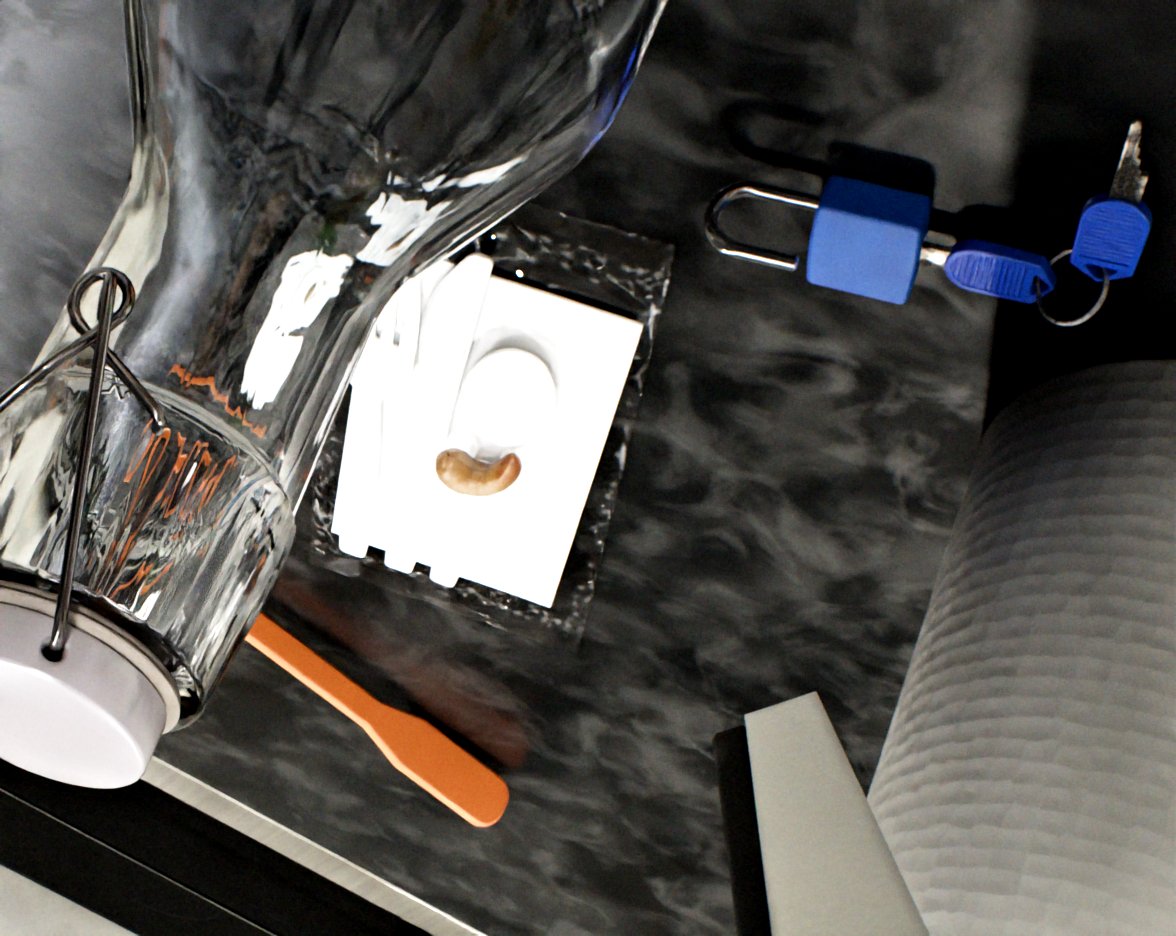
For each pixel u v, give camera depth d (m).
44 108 0.717
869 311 0.654
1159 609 0.587
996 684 0.597
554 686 0.900
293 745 1.033
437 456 0.765
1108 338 0.628
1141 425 0.615
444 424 0.767
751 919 0.117
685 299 0.679
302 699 0.991
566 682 0.894
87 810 2.800
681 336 0.694
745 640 0.822
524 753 0.957
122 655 0.343
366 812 1.063
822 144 0.607
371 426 0.783
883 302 0.649
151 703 0.347
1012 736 0.585
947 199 0.607
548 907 1.076
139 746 0.346
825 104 0.595
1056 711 0.583
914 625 0.775
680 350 0.700
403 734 0.956
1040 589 0.604
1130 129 0.562
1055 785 0.572
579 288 0.693
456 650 0.906
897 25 0.565
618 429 0.745
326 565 0.888
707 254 0.660
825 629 0.797
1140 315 0.616
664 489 0.763
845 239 0.616
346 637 0.930
